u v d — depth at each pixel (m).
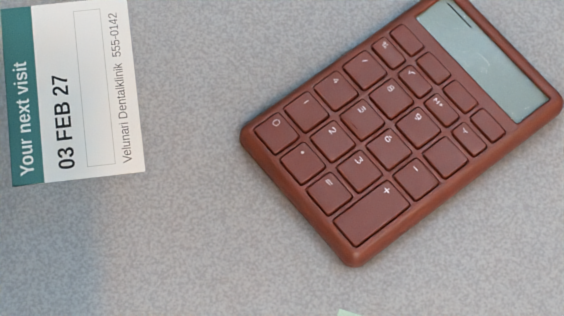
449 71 0.587
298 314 0.553
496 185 0.580
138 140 0.581
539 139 0.589
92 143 0.580
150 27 0.604
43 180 0.572
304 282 0.559
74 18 0.604
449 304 0.558
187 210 0.570
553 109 0.583
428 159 0.569
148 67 0.596
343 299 0.557
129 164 0.576
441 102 0.580
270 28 0.606
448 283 0.561
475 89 0.584
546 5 0.616
